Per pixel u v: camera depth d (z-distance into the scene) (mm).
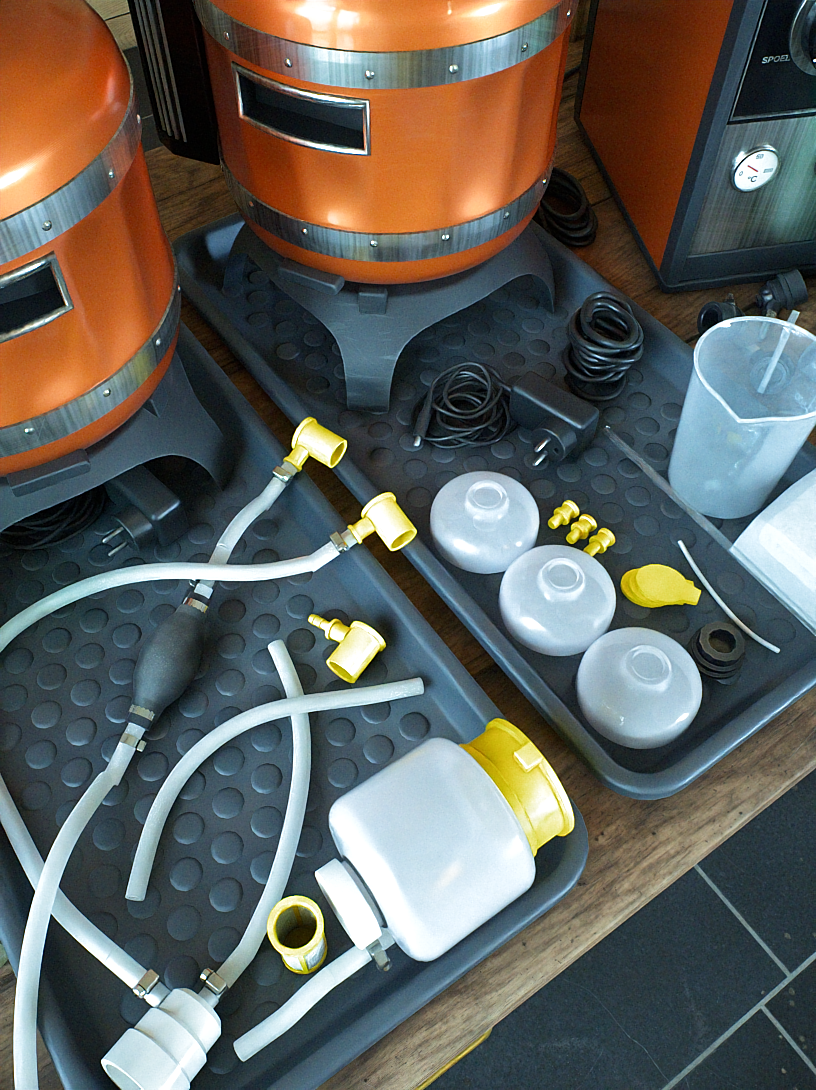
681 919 1363
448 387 864
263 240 809
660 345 902
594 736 696
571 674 726
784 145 850
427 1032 589
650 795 648
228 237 999
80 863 643
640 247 1000
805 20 754
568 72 1203
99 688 717
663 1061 1261
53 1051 556
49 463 673
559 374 907
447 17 617
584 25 1266
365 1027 563
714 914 1367
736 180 869
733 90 788
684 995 1306
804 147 856
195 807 666
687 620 752
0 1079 574
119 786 673
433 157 696
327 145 686
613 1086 1244
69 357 619
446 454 848
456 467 842
